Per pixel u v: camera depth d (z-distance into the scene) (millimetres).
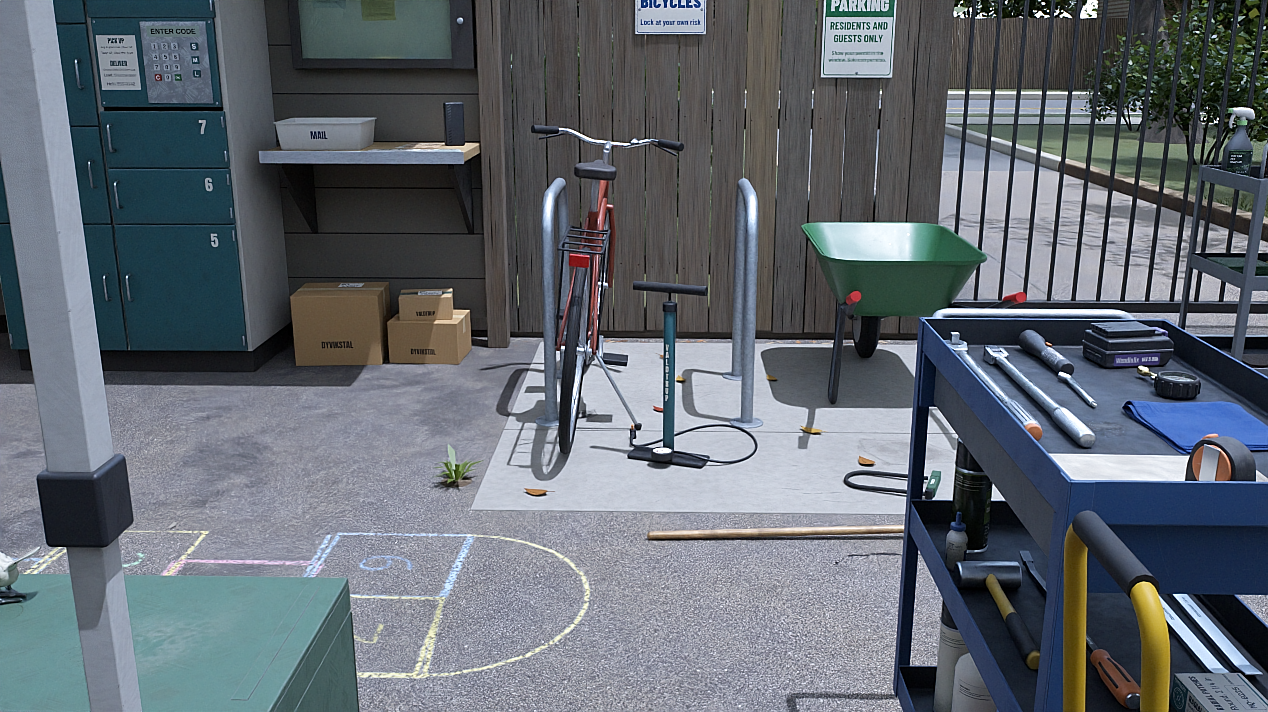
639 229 5028
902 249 4695
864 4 4738
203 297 4502
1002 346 1952
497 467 3597
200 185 4380
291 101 4802
